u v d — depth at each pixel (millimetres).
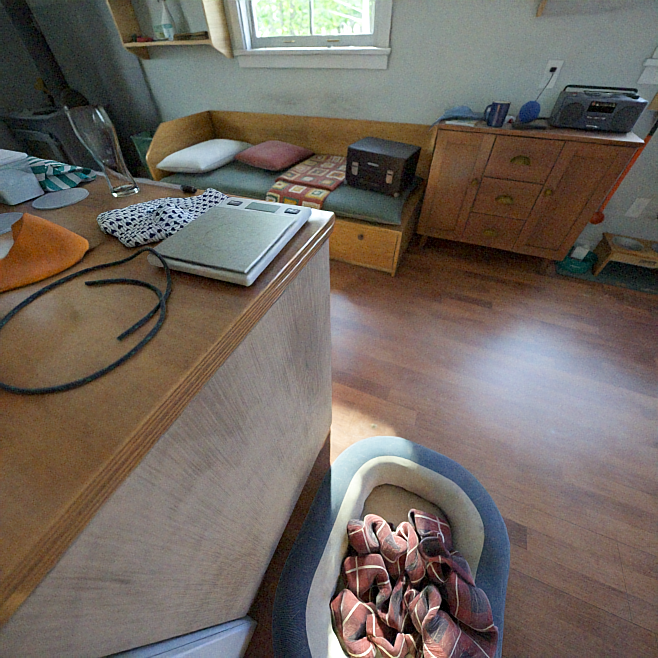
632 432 1075
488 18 1395
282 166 1876
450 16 1442
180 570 354
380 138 1770
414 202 1817
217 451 358
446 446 1055
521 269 1819
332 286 1727
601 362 1305
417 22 1505
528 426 1102
